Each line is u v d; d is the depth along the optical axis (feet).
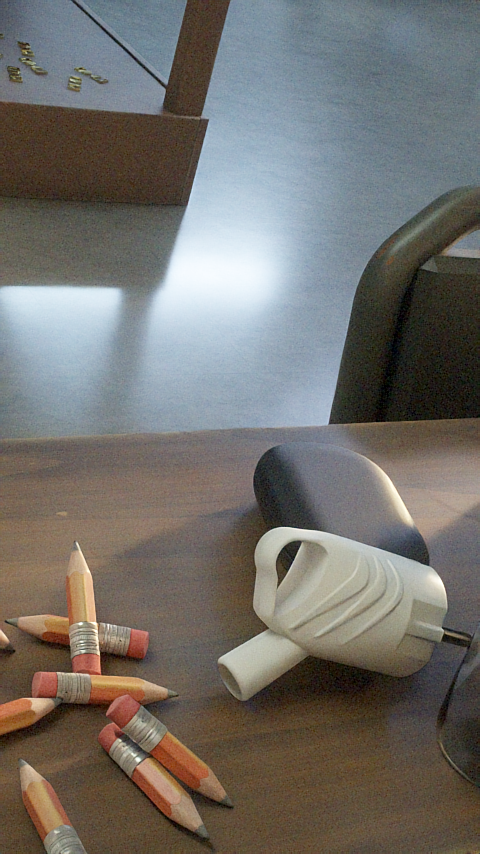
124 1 13.483
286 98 12.122
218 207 9.507
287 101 12.053
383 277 2.136
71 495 1.542
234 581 1.485
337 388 2.225
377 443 1.826
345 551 1.322
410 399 2.207
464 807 1.279
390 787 1.276
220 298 8.265
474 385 2.258
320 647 1.323
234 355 7.679
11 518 1.477
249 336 7.930
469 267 2.169
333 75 13.164
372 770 1.289
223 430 1.751
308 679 1.378
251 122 11.292
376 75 13.573
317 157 10.969
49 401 6.751
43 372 6.974
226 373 7.474
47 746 1.208
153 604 1.415
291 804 1.225
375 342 2.165
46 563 1.427
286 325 8.183
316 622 1.315
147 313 7.842
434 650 1.472
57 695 1.241
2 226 8.331
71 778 1.184
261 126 11.270
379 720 1.353
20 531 1.462
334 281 8.933
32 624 1.311
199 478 1.641
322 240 9.486
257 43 13.437
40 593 1.383
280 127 11.378
